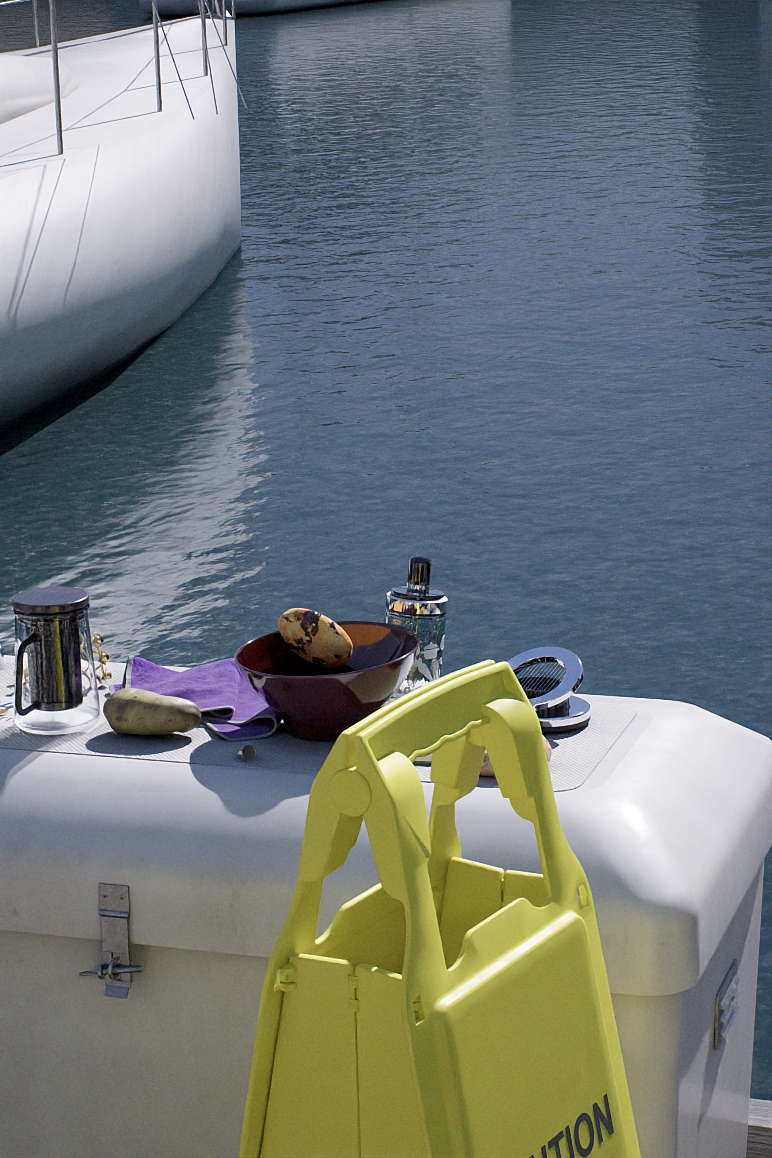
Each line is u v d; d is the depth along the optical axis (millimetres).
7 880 2623
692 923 2437
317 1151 1726
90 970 2641
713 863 2536
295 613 2770
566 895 1808
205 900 2557
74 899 2604
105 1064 2668
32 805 2645
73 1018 2664
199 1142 2660
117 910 2589
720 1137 2778
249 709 2825
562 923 1790
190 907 2564
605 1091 1819
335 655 2775
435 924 1669
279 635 2824
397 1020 1665
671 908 2429
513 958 1733
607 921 2431
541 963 1759
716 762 2720
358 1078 1699
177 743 2733
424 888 1662
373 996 1674
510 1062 1718
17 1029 2690
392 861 1647
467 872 1856
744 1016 2856
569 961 1790
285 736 2746
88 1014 2657
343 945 1782
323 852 1674
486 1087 1692
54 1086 2696
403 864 1644
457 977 1686
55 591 2790
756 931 2880
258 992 2586
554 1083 1762
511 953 1739
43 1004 2671
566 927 1790
